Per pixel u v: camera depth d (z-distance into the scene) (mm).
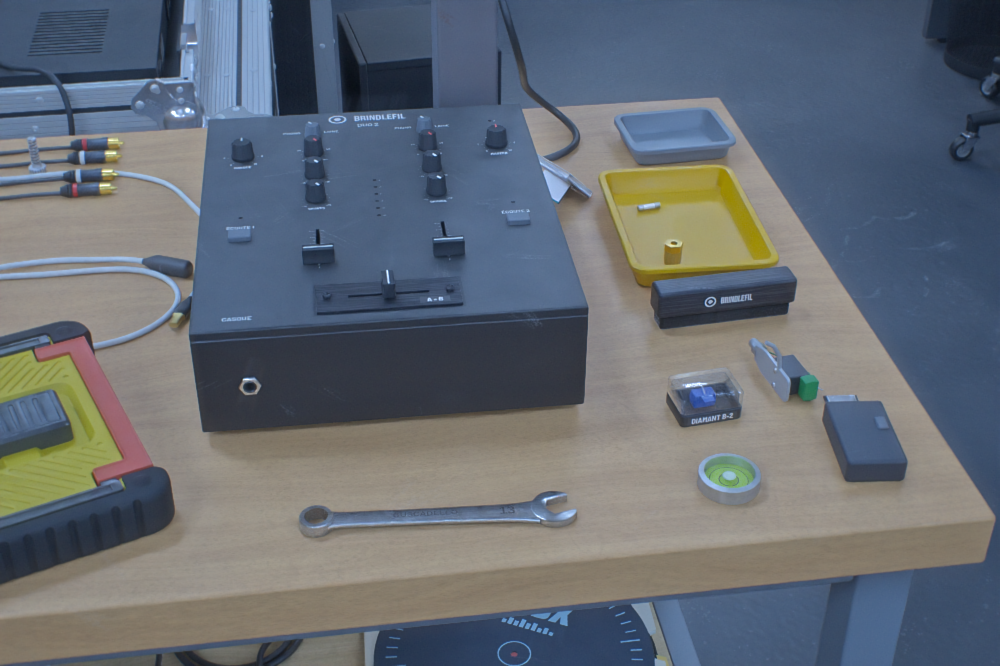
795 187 2868
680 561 873
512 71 3344
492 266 973
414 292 943
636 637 1519
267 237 1004
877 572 905
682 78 3315
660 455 942
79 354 984
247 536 874
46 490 865
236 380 926
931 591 1910
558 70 3350
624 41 3499
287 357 921
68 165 1286
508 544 869
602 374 1019
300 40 2156
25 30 1581
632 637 1519
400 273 964
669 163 1295
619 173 1233
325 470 928
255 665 1495
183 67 1474
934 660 1806
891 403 992
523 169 1093
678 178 1241
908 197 2835
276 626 853
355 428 965
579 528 882
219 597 833
